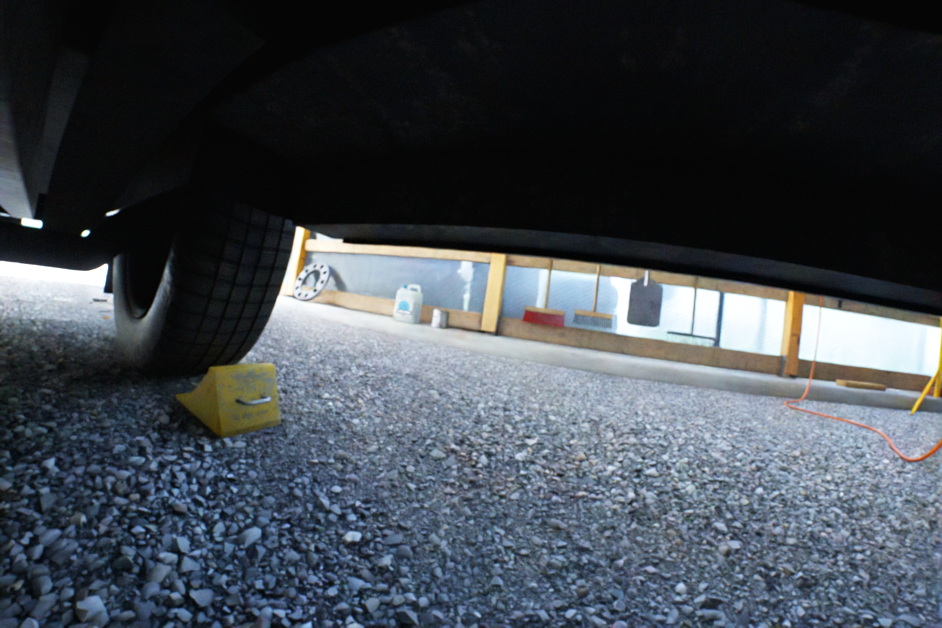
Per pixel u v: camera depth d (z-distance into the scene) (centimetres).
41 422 21.1
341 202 40.2
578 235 30.5
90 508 15.5
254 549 20.8
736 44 12.8
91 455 21.7
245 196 35.0
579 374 161.4
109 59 9.2
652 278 193.2
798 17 9.4
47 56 9.7
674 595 21.5
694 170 26.6
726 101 17.7
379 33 17.4
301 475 35.8
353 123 30.2
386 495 36.0
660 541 30.6
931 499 27.0
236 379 41.3
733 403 117.9
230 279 43.4
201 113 26.2
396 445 51.6
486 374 132.4
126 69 10.2
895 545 20.0
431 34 17.5
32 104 10.9
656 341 189.6
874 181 18.1
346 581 21.0
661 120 22.4
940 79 7.5
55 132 24.2
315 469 37.9
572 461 54.6
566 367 182.5
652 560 27.3
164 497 22.1
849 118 13.7
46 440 19.5
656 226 27.6
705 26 12.5
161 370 42.4
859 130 14.1
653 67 17.0
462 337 208.9
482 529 32.5
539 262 218.1
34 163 23.1
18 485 12.8
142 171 37.0
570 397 108.3
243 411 41.3
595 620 19.6
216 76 13.5
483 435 62.7
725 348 174.3
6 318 41.9
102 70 9.5
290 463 37.3
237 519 24.1
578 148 30.3
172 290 36.6
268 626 14.3
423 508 35.1
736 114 18.6
